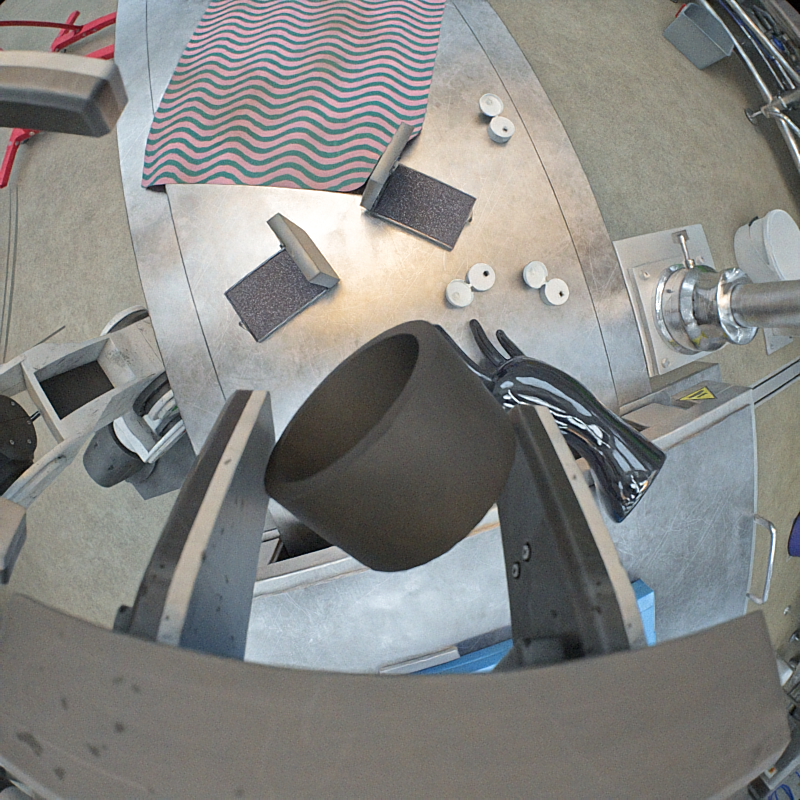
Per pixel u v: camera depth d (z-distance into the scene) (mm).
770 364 1394
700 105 1215
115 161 1146
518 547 78
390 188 414
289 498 70
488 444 75
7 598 1349
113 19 907
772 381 1407
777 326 302
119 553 1343
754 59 1153
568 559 58
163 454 1136
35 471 401
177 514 58
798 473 1493
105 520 1323
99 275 1206
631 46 1166
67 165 1123
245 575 73
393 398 105
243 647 69
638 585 375
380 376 102
